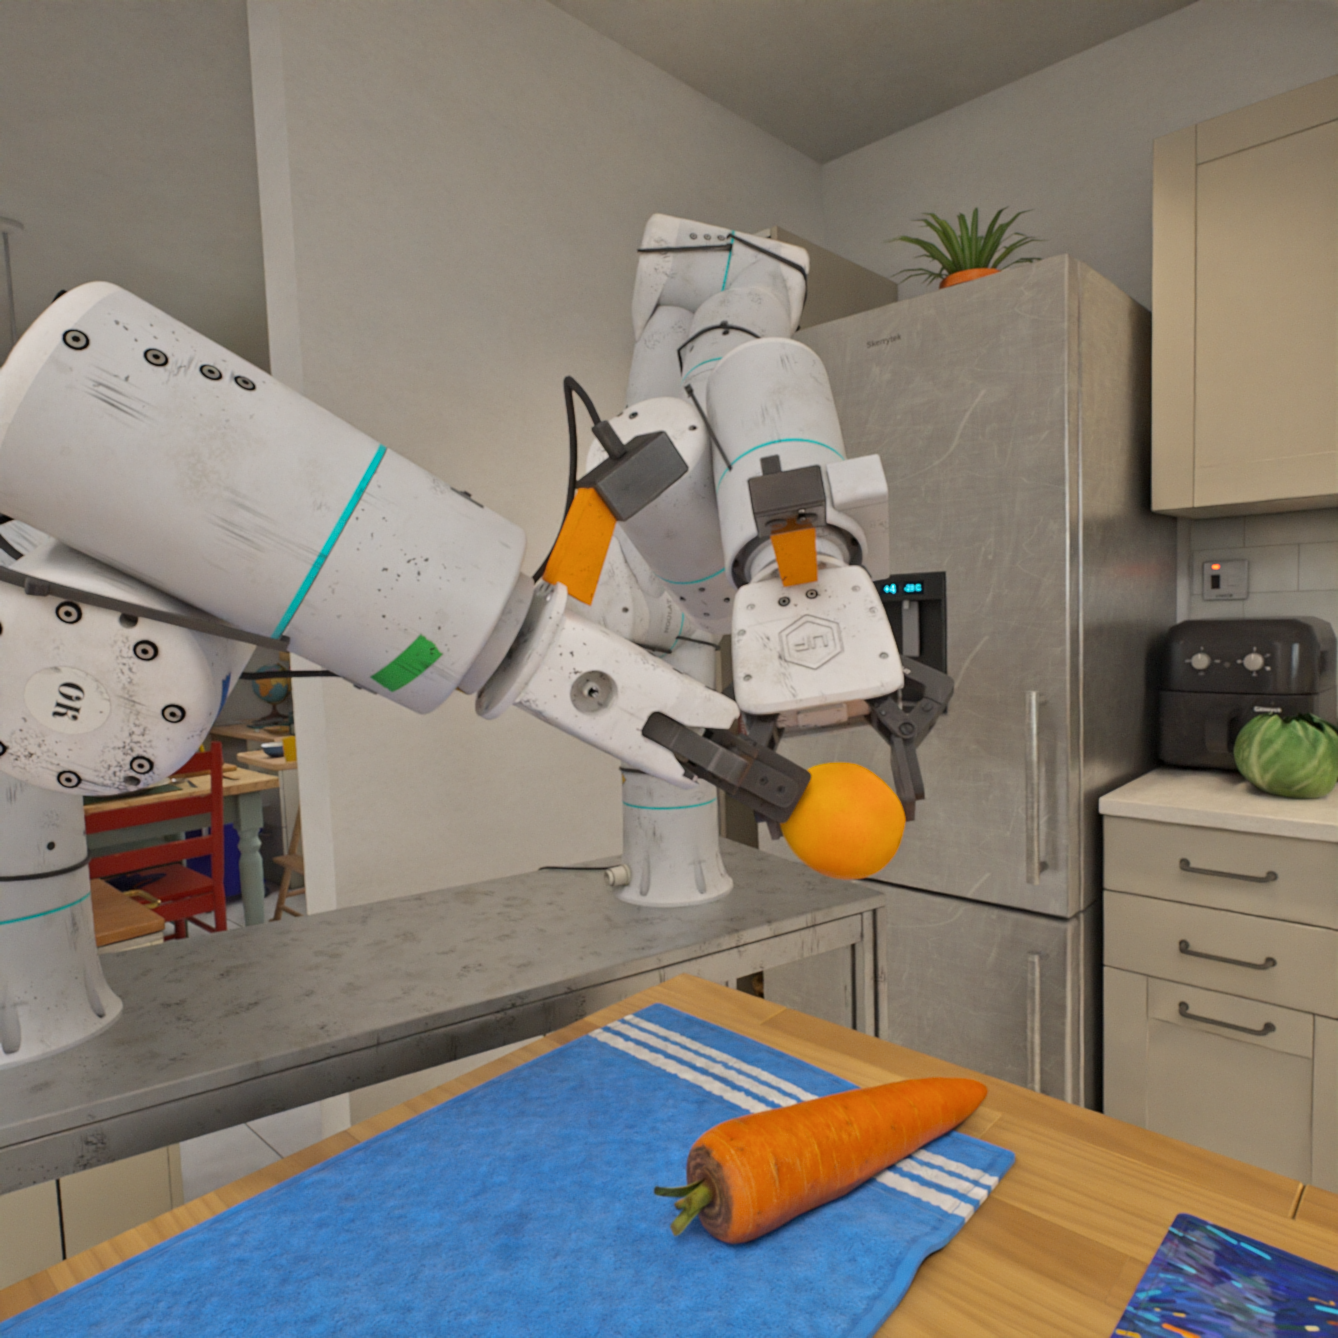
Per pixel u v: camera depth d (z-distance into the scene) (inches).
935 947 70.12
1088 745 64.72
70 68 80.77
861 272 92.61
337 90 61.37
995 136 89.63
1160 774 71.70
